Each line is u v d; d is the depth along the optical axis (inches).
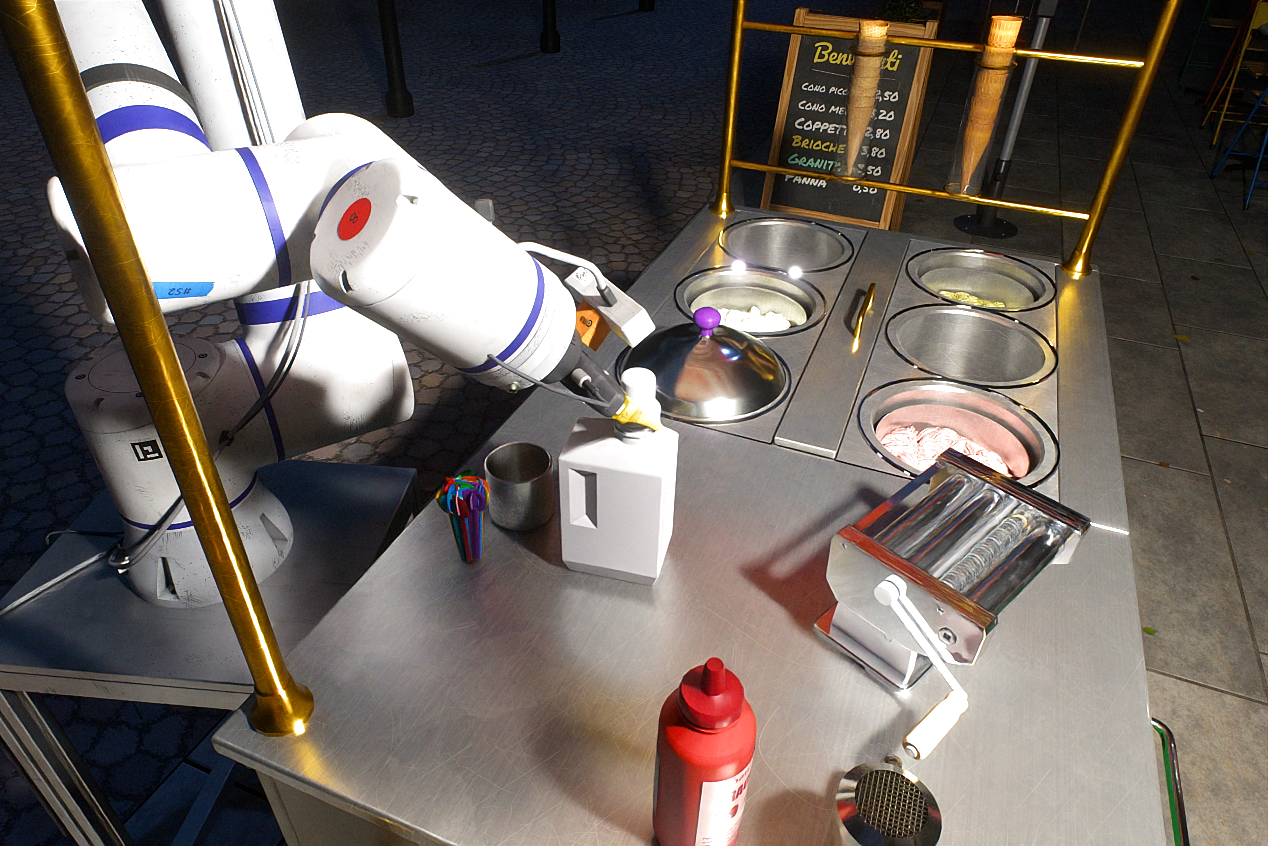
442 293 20.57
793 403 44.13
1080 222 163.19
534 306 22.75
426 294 20.36
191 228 21.15
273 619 39.27
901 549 29.06
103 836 46.19
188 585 39.11
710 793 22.20
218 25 34.26
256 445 37.93
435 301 20.62
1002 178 151.71
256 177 22.00
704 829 23.26
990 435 45.74
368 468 48.57
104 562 42.01
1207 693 73.53
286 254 22.69
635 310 25.26
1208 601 82.42
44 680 37.53
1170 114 229.40
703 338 45.12
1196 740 69.65
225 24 34.35
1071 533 29.54
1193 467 100.02
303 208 22.45
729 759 21.58
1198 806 64.87
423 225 19.58
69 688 37.73
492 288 21.50
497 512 35.74
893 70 129.83
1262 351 123.27
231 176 21.77
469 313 21.35
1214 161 196.36
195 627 38.78
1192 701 72.80
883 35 53.82
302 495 46.50
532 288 22.70
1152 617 80.57
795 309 56.53
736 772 22.03
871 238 62.34
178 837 55.69
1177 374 117.45
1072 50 292.25
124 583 40.90
